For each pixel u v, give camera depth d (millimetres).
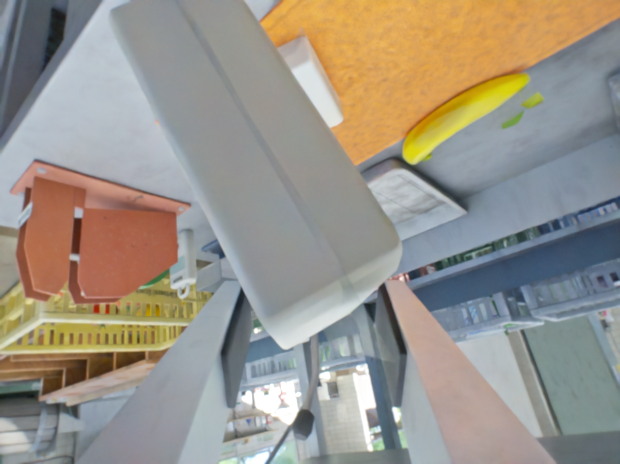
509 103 520
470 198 779
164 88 94
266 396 6566
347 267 82
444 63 425
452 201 704
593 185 650
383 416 869
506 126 566
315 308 84
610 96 544
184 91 94
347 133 513
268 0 330
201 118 92
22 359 1219
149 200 580
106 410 4511
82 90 382
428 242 817
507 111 536
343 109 468
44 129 420
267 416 6243
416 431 82
